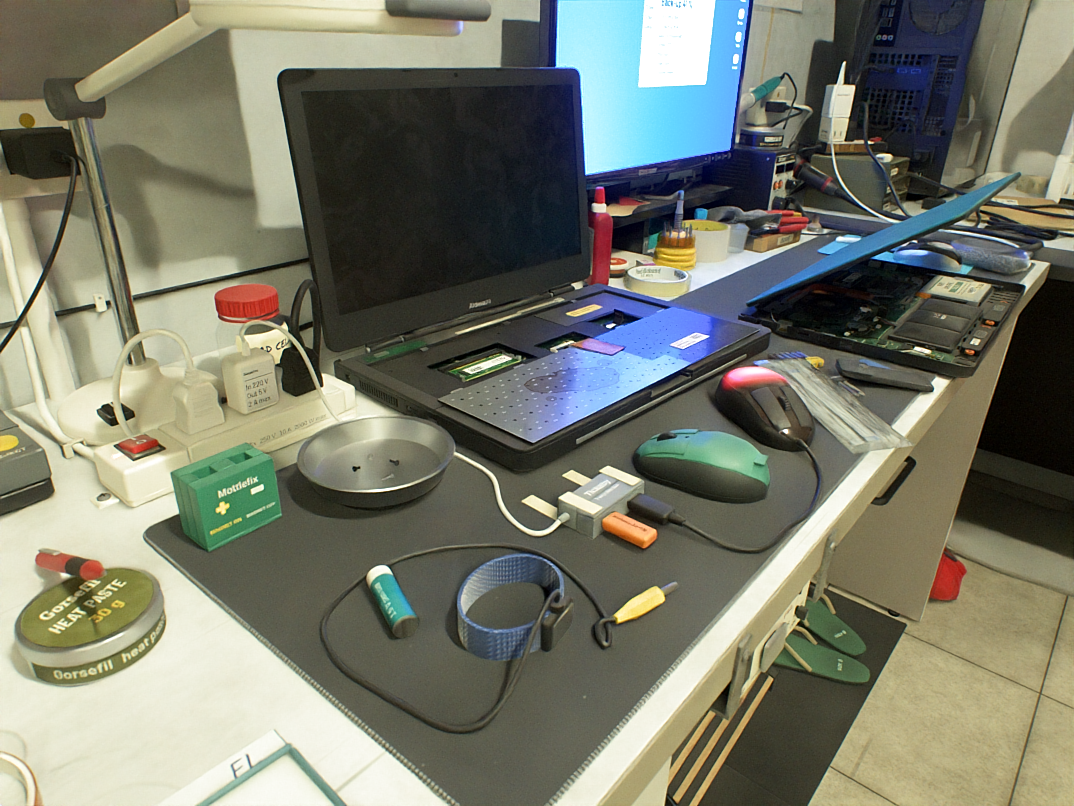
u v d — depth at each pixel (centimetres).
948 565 153.2
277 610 41.4
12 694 36.1
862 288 97.5
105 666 36.7
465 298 79.4
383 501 48.7
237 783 31.4
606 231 96.3
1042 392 183.5
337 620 40.8
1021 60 169.5
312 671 37.4
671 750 37.0
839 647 140.0
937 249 108.7
